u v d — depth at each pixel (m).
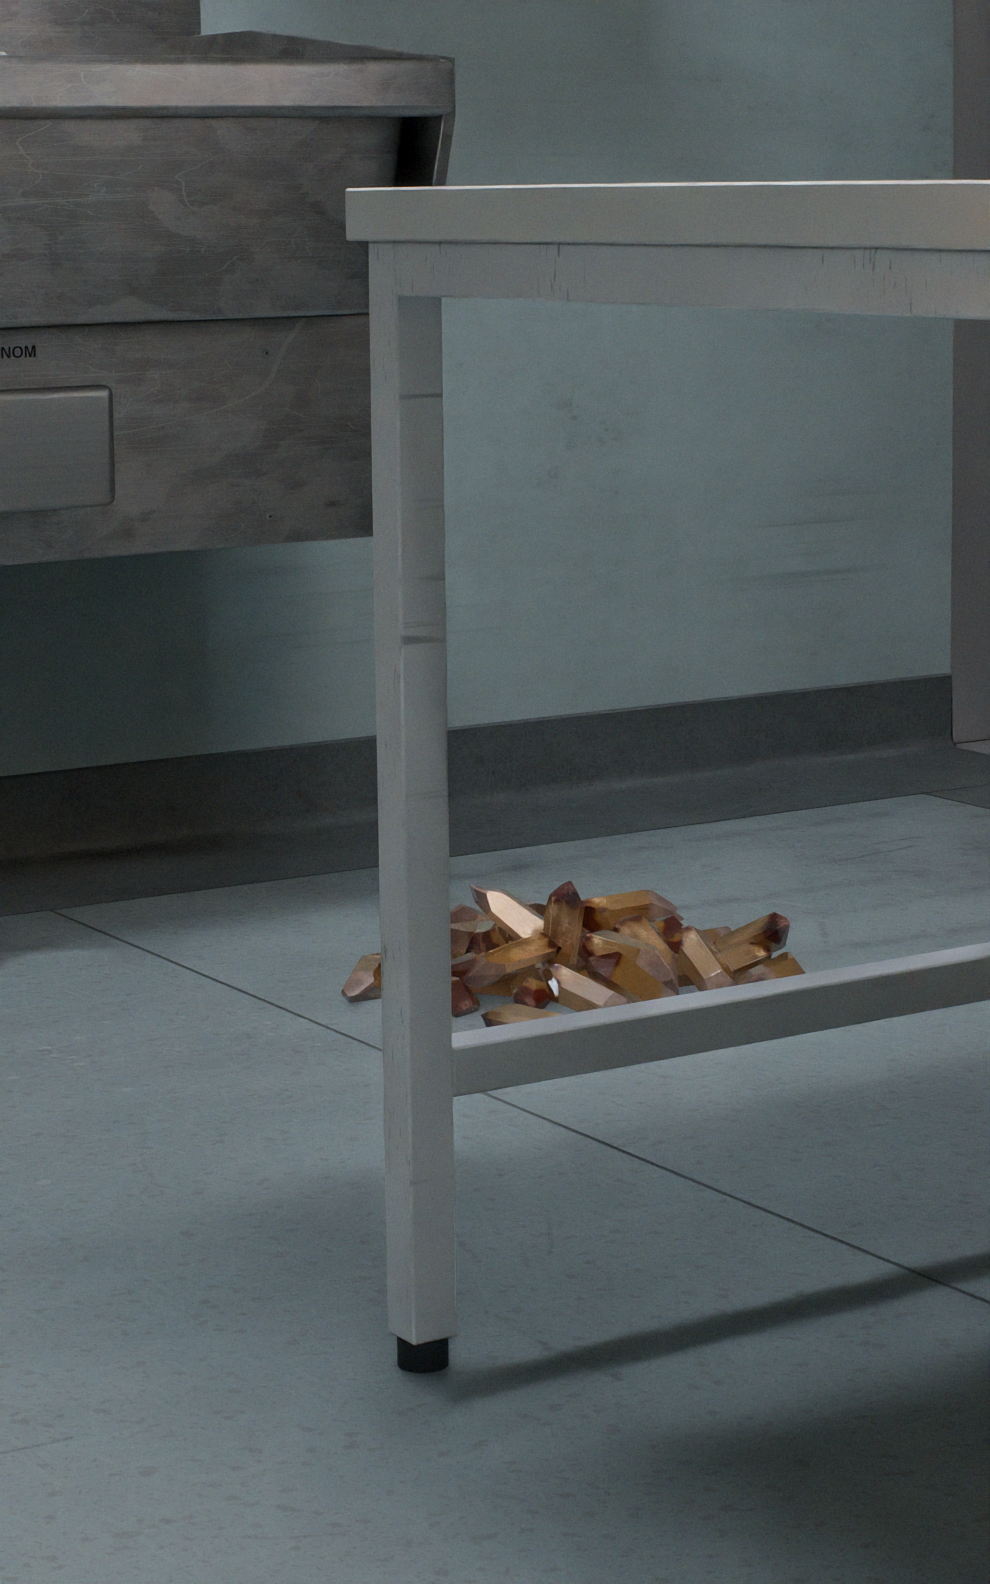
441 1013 2.088
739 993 2.231
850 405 4.339
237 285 3.251
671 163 4.133
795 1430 2.014
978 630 4.527
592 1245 2.382
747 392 4.247
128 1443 2.003
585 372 4.109
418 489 2.024
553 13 4.009
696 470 4.221
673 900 3.549
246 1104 2.766
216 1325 2.217
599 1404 2.064
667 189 1.728
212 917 3.489
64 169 3.118
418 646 2.040
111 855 3.825
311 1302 2.264
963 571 4.497
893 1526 1.861
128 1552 1.836
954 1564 1.806
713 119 4.157
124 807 3.850
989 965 2.333
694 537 4.235
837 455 4.339
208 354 3.338
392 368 2.007
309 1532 1.865
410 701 2.043
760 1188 2.515
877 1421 2.026
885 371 4.362
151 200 3.176
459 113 3.959
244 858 3.800
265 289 3.269
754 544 4.287
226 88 3.150
